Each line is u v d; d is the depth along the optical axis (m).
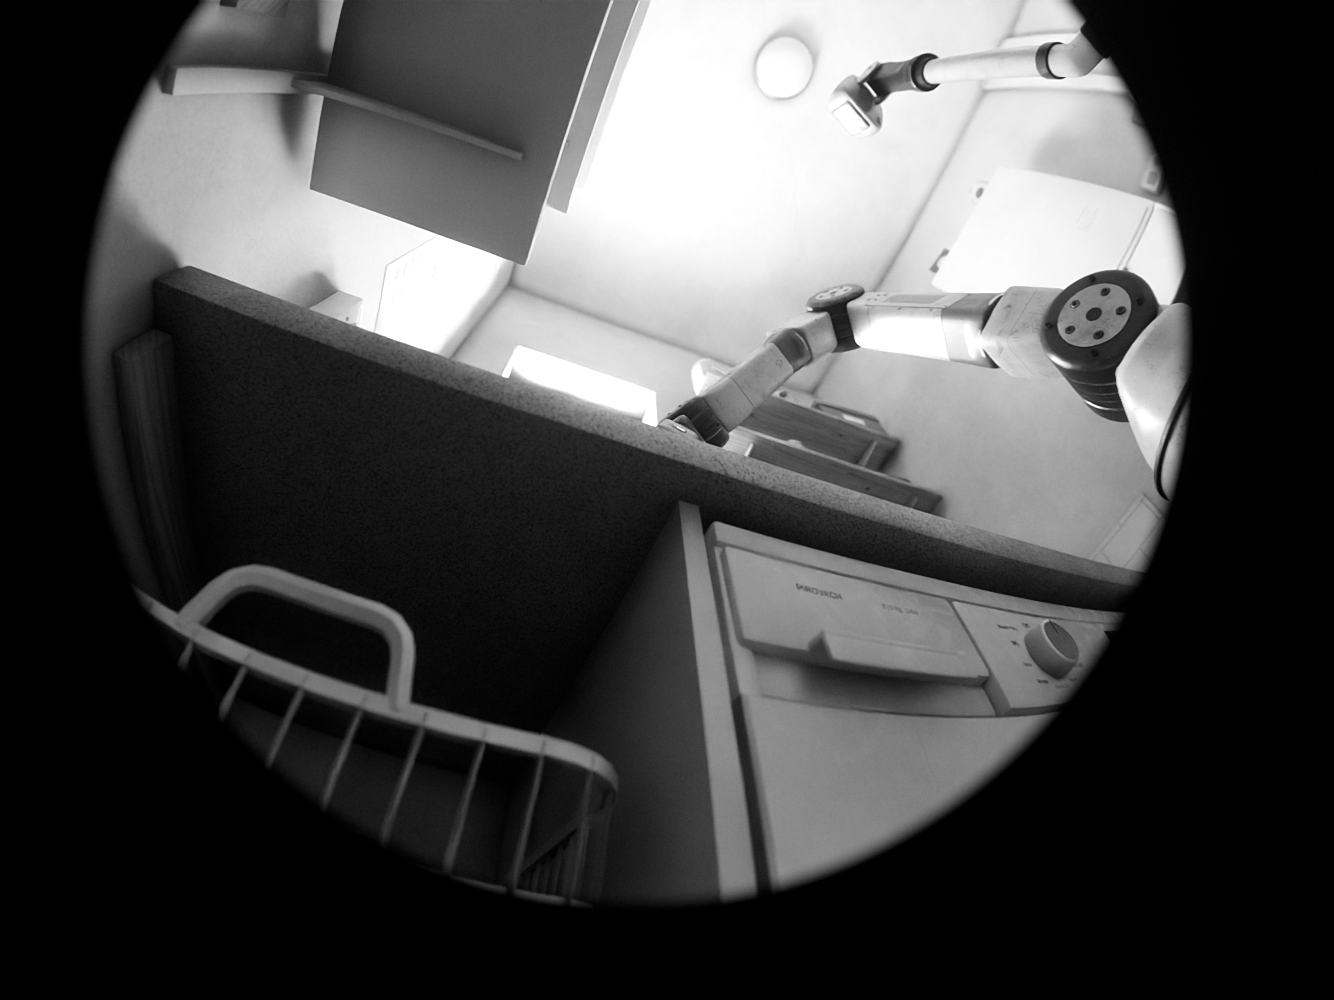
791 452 1.364
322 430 0.348
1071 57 0.350
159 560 0.358
